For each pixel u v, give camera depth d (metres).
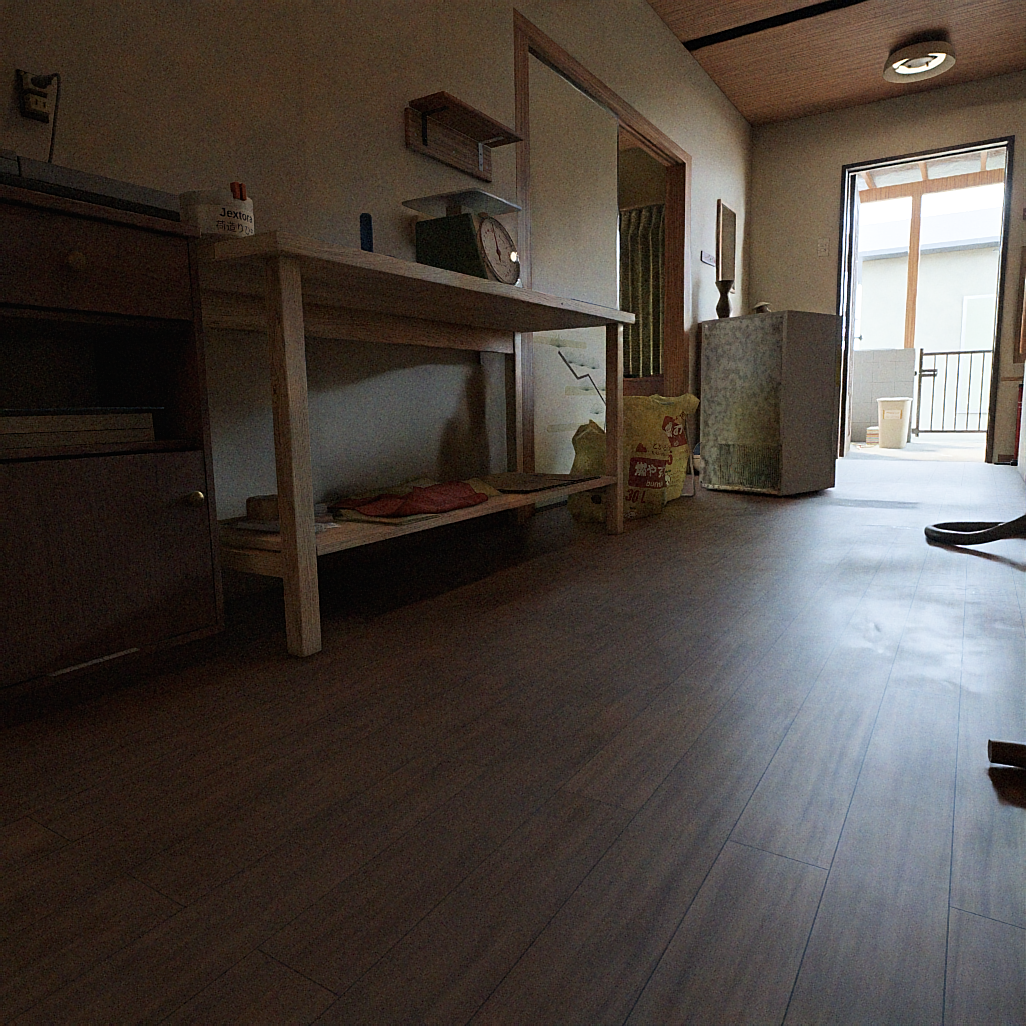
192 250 1.273
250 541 1.480
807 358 3.397
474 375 2.608
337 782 0.910
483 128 2.397
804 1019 0.549
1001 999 0.563
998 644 1.362
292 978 0.598
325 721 1.087
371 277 1.506
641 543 2.397
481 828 0.805
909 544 2.293
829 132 5.181
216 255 1.309
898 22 3.950
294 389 1.311
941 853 0.744
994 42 4.196
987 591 1.729
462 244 1.987
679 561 2.118
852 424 7.499
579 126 3.242
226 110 1.707
